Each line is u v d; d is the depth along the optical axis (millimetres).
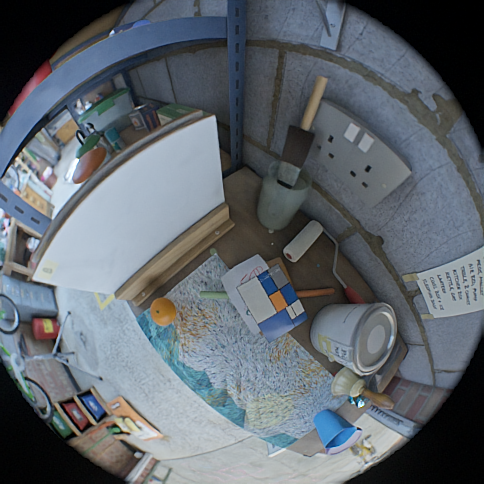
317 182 253
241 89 197
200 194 214
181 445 519
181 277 286
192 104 347
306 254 302
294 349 235
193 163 159
